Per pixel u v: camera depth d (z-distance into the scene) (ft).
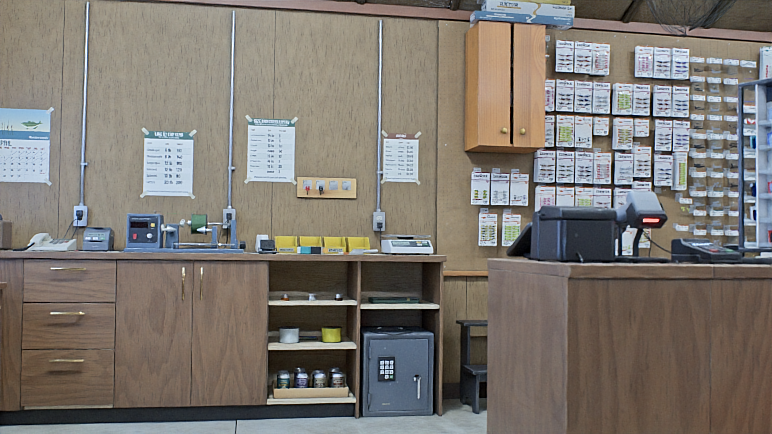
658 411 5.470
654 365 5.475
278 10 14.914
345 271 14.947
